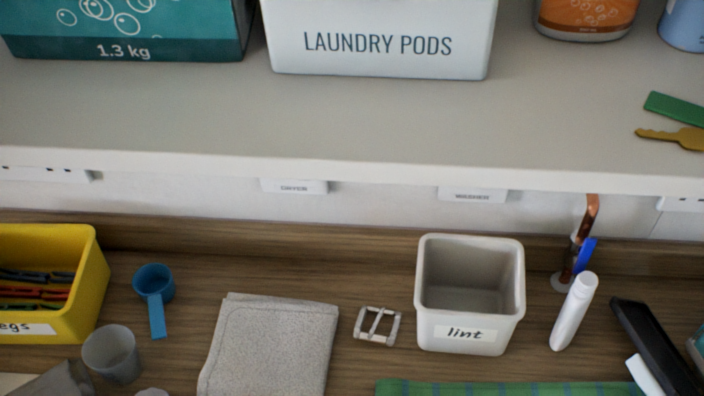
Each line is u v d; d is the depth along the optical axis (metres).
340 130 0.485
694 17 0.515
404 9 0.466
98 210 0.886
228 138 0.480
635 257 0.875
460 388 0.798
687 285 0.902
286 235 0.878
